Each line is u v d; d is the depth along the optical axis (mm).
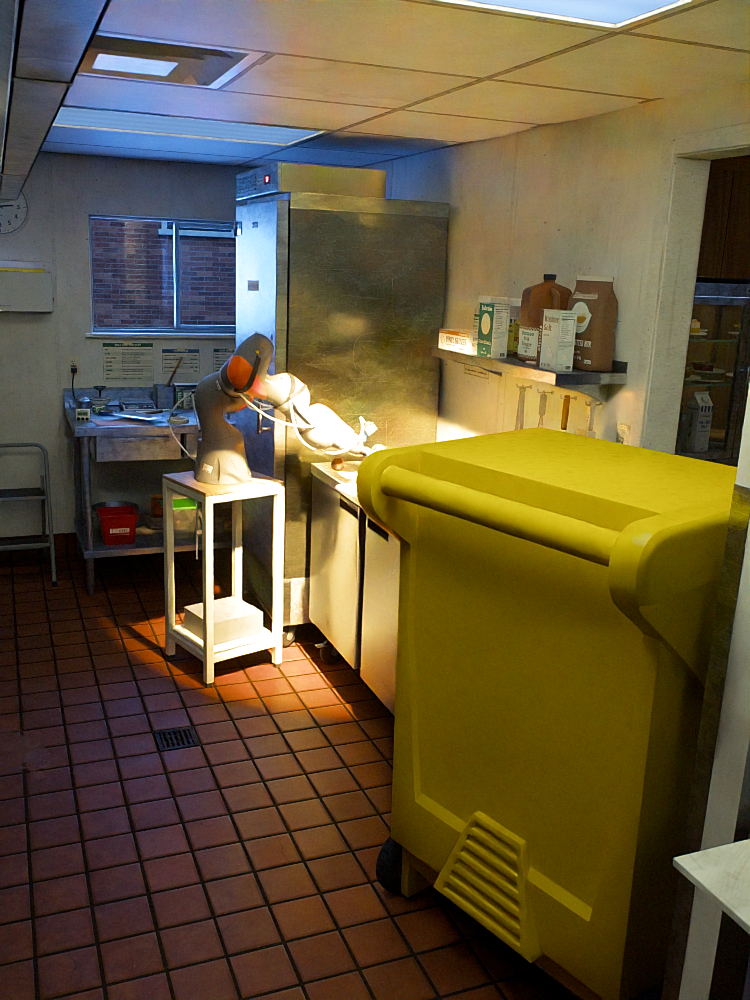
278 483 3804
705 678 1839
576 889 2025
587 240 3113
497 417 3745
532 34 2047
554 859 2065
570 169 3180
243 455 3798
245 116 3349
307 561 4115
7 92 1321
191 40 2226
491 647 2123
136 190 5023
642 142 2823
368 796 3077
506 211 3590
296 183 3683
